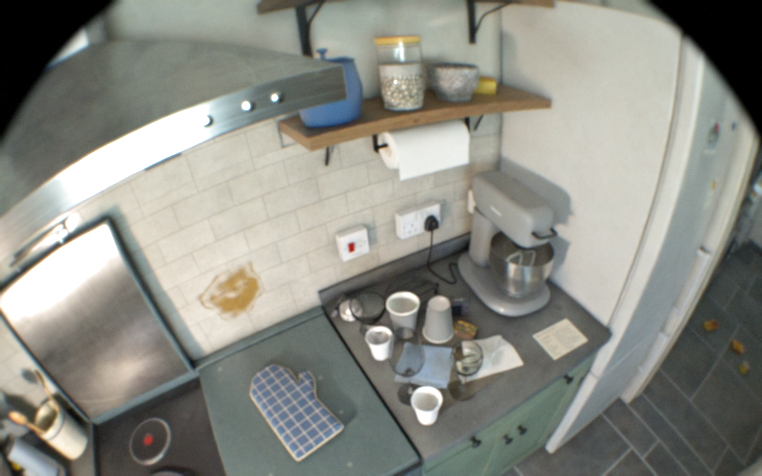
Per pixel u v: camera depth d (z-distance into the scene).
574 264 1.095
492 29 0.830
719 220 0.940
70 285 0.707
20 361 0.737
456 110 0.744
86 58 0.302
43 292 0.666
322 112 0.654
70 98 0.289
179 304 0.967
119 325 0.848
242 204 0.886
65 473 0.797
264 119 0.371
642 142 0.666
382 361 1.059
